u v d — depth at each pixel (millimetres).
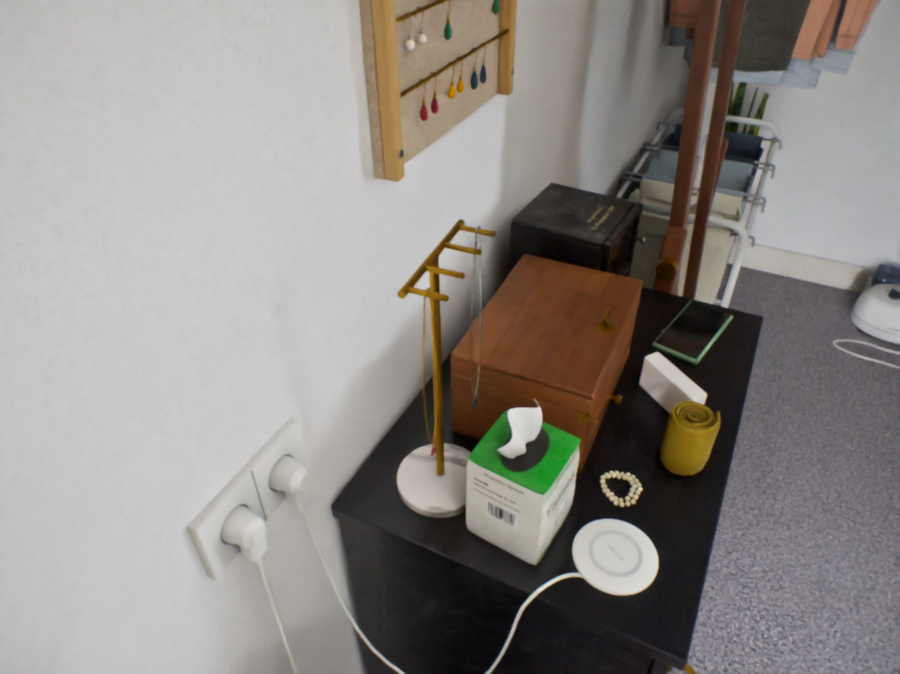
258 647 772
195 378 552
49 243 404
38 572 463
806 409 2218
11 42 354
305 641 881
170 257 493
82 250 425
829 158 2529
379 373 862
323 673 965
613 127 1687
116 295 459
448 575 786
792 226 2732
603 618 690
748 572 1747
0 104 357
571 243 983
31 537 450
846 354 2439
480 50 840
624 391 959
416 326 926
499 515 720
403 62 685
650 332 1067
